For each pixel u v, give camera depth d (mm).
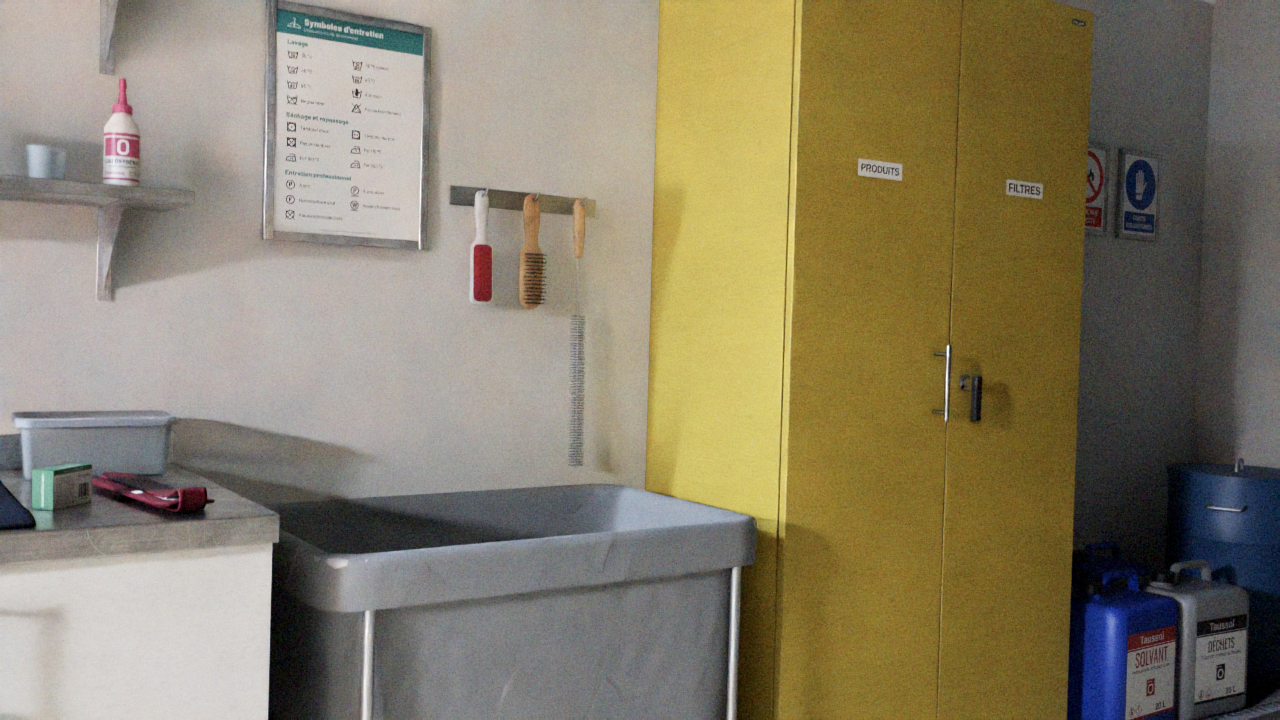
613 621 2061
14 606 1483
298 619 1931
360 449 2381
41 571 1498
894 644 2554
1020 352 2755
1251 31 3919
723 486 2527
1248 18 3928
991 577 2727
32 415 1974
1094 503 3763
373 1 2362
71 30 2060
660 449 2724
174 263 2168
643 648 2104
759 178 2437
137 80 2122
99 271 2093
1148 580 3269
